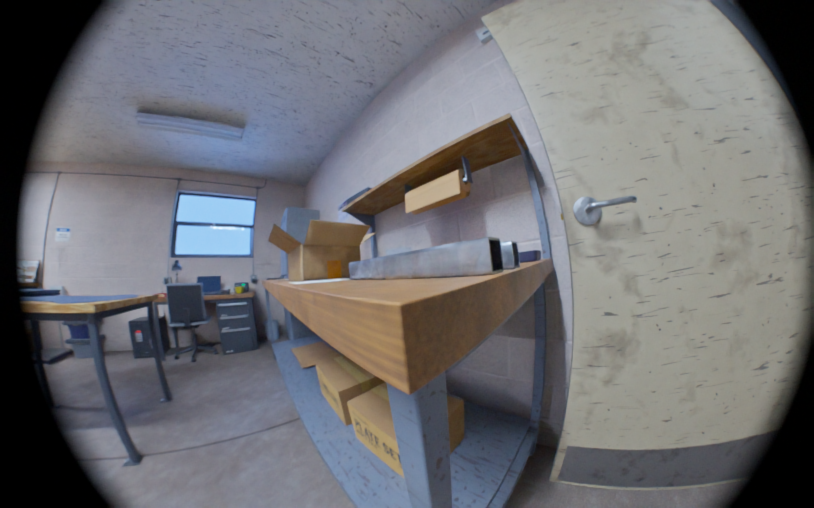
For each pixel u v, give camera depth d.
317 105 1.485
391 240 1.287
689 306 0.221
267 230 2.573
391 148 1.317
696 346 0.188
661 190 0.278
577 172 0.428
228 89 0.937
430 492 0.105
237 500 0.222
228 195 2.149
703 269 0.200
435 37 0.969
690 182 0.218
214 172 1.943
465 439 0.546
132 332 0.764
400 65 1.211
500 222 0.780
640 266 0.322
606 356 0.356
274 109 1.363
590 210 0.380
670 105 0.215
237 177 2.227
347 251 0.618
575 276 0.436
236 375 1.145
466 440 0.540
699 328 0.191
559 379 0.567
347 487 0.338
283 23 0.639
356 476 0.386
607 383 0.339
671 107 0.215
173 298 1.102
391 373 0.079
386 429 0.456
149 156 1.032
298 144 1.997
